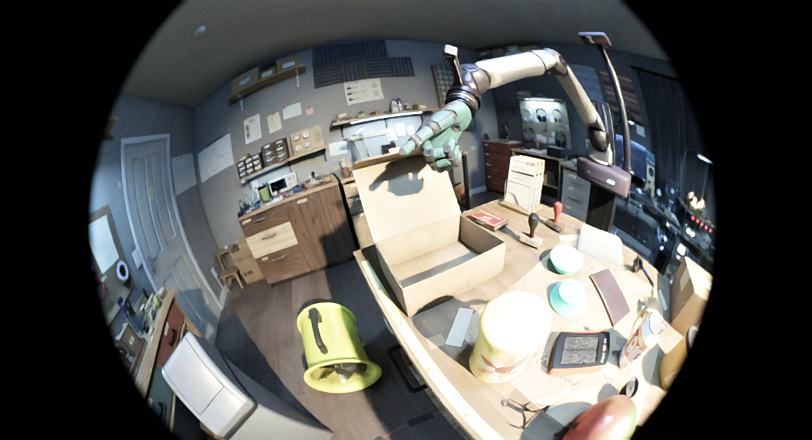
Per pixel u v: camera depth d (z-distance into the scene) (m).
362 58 1.792
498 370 0.160
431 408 0.678
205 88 0.805
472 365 0.204
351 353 0.748
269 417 0.247
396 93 2.147
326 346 0.732
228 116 1.367
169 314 0.234
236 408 0.151
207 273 1.331
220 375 0.209
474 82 0.293
